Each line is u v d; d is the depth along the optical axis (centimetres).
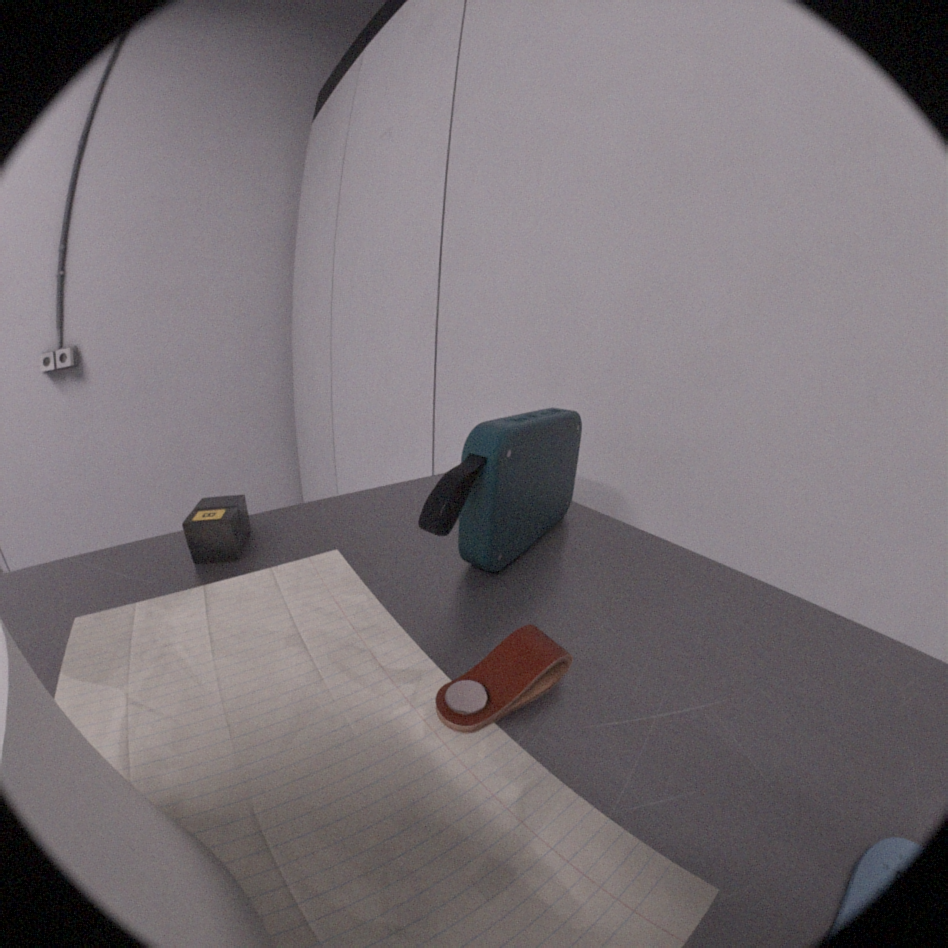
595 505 42.3
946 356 11.7
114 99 44.2
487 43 34.0
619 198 30.5
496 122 38.9
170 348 114.8
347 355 92.8
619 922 5.4
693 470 32.2
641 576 25.1
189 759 9.1
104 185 64.7
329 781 10.2
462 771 11.4
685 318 29.5
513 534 25.2
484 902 6.5
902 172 9.0
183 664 13.6
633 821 9.0
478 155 43.4
